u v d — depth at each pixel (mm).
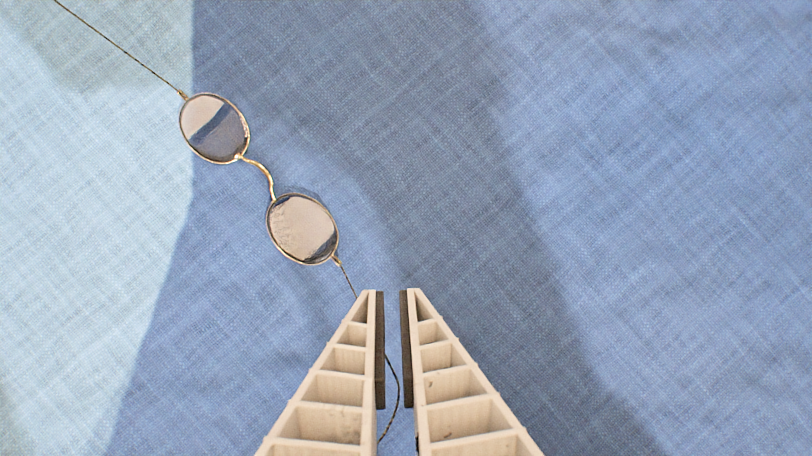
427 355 117
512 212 198
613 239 198
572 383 194
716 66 204
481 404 100
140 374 189
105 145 194
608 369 195
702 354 197
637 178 200
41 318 189
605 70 203
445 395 110
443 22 202
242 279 192
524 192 198
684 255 199
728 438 195
